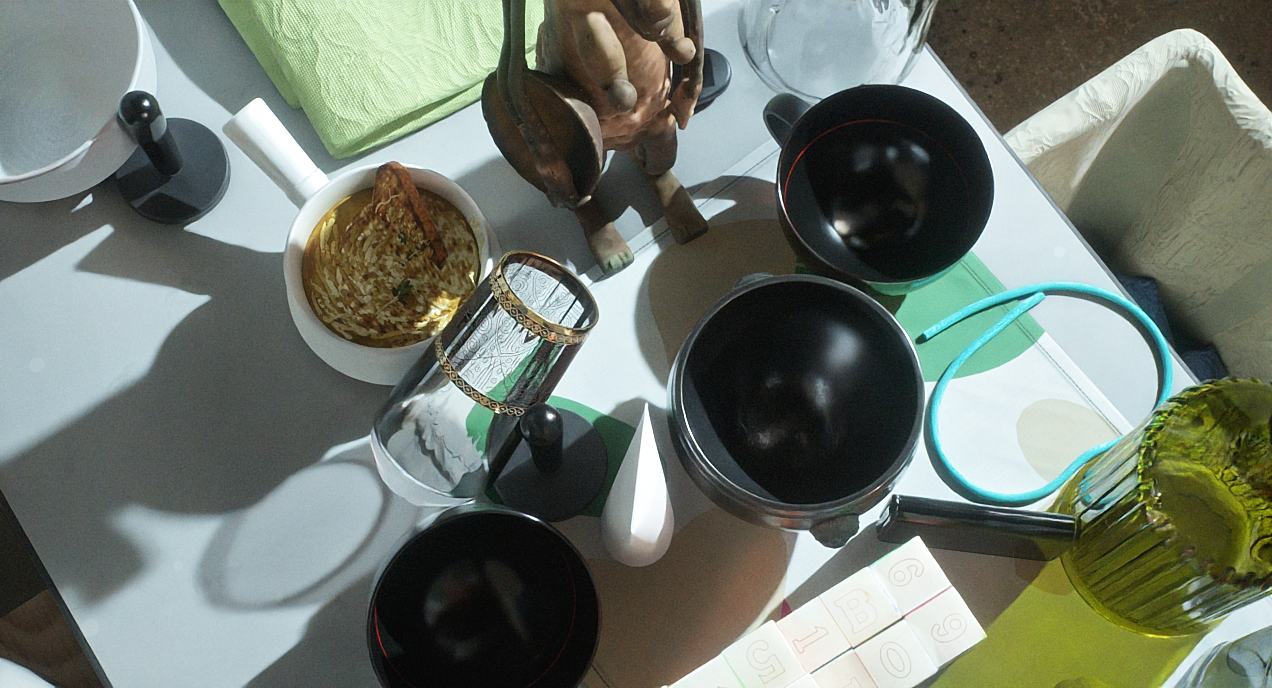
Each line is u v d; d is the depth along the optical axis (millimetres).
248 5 1019
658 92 883
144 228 1014
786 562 950
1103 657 934
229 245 1011
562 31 819
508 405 879
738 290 892
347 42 1013
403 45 1027
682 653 935
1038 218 1016
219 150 1018
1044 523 892
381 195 952
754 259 1005
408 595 911
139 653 937
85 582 949
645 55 840
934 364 985
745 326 937
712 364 936
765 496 921
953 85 1043
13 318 997
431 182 955
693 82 878
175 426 977
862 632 847
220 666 935
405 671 898
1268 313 1287
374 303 940
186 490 965
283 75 1031
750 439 949
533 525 899
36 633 1105
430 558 914
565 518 951
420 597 918
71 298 1001
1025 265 1007
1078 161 1231
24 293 1001
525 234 1013
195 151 1016
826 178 1001
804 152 985
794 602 943
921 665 842
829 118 978
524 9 794
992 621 940
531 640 924
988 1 1913
